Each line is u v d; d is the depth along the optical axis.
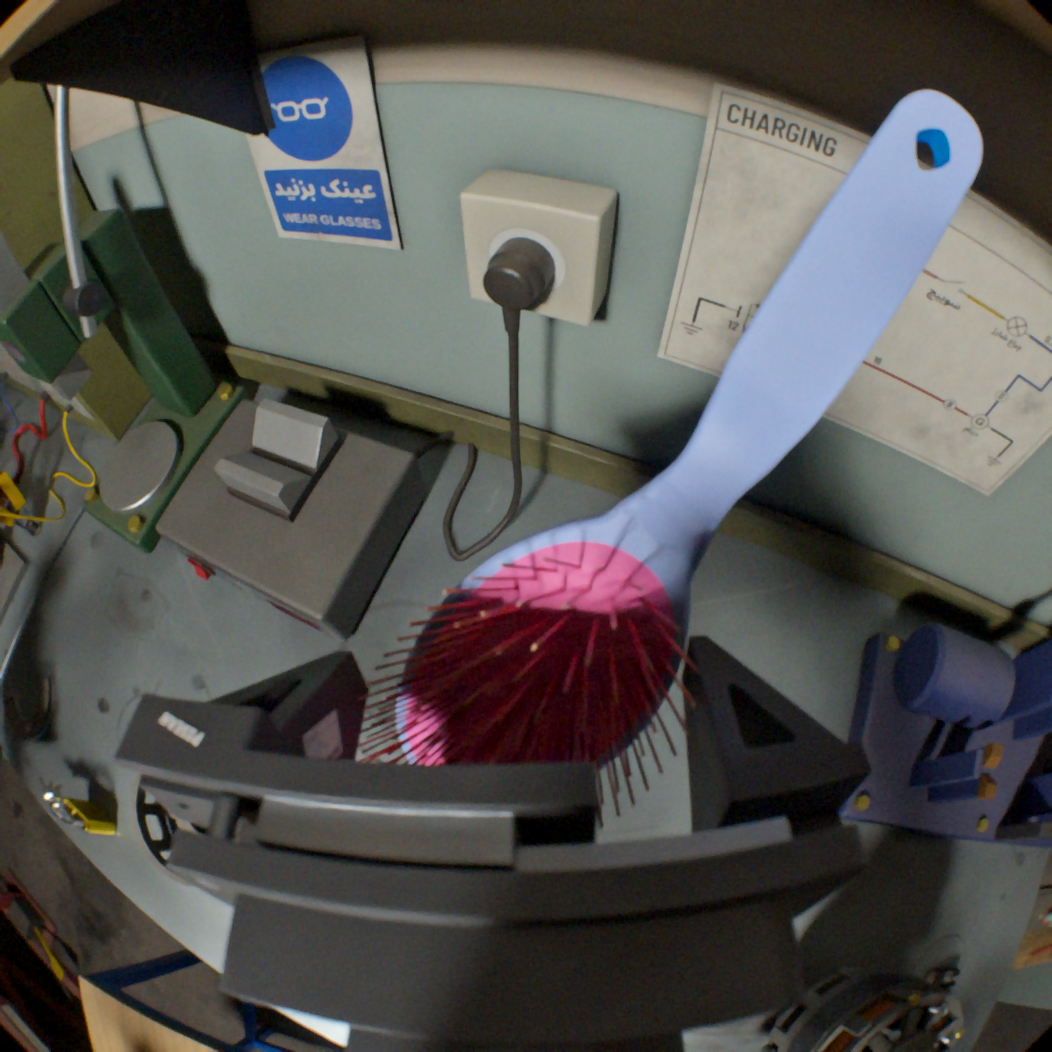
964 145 0.065
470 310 0.416
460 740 0.149
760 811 0.093
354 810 0.071
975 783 0.296
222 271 0.471
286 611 0.444
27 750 0.392
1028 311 0.195
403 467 0.467
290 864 0.061
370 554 0.452
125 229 0.351
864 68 0.148
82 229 0.322
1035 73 0.084
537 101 0.240
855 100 0.167
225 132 0.305
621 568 0.123
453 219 0.339
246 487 0.424
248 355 0.576
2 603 0.484
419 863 0.065
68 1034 0.601
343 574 0.421
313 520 0.443
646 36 0.185
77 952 0.820
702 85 0.200
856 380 0.312
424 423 0.559
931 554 0.422
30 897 0.867
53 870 0.951
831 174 0.206
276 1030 0.832
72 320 0.336
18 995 0.466
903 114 0.069
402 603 0.488
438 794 0.071
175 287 0.523
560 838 0.077
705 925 0.054
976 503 0.343
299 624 0.478
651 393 0.420
